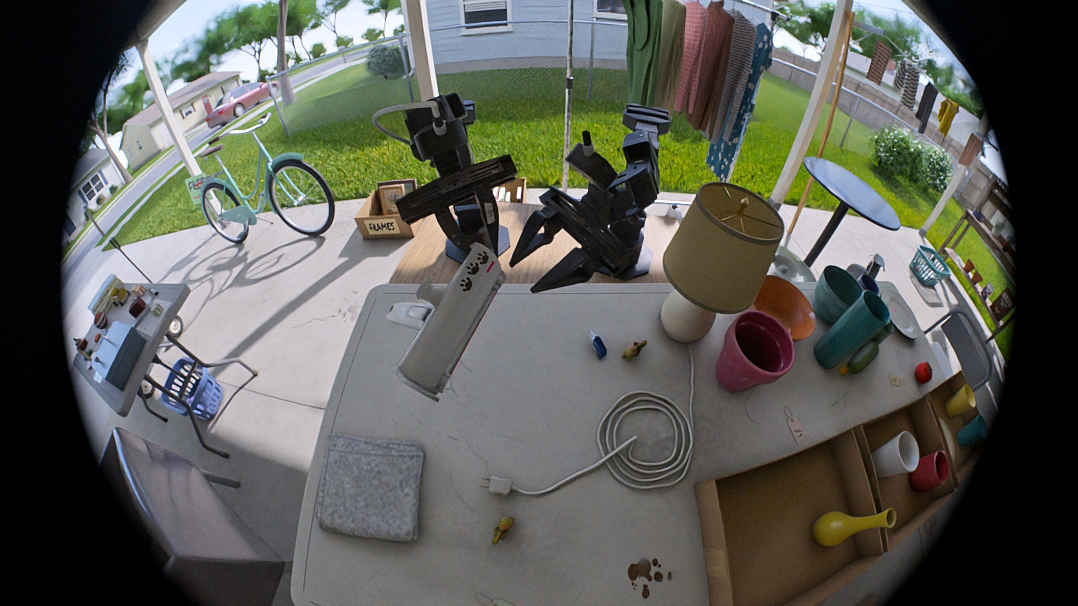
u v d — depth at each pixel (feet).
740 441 1.486
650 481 1.386
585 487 1.402
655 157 1.451
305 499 1.228
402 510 1.238
